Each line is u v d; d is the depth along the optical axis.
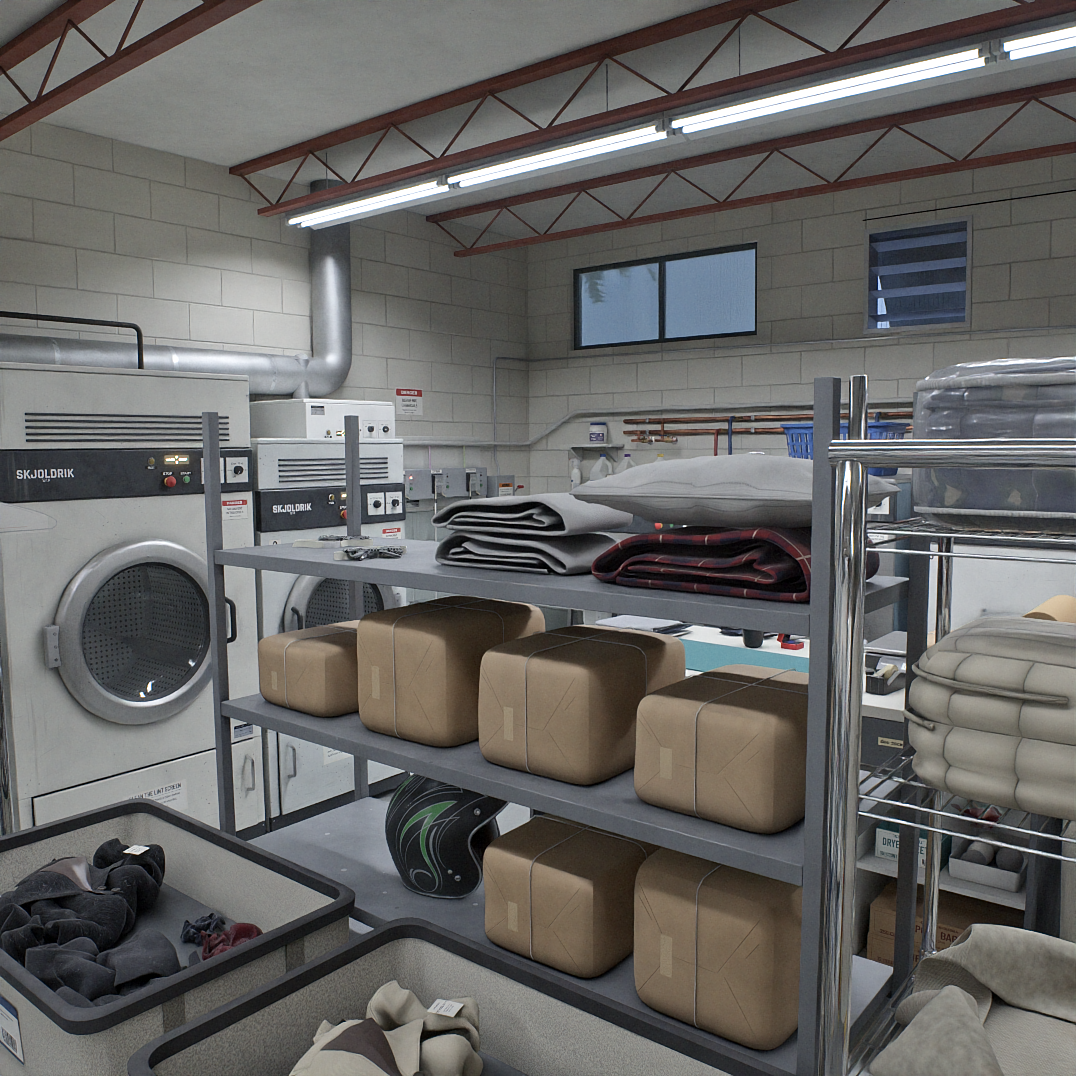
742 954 1.459
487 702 1.758
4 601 3.085
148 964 1.793
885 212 5.522
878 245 5.605
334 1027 1.548
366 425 5.241
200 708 3.676
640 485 1.507
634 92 4.160
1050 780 1.154
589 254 6.863
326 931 1.850
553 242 7.058
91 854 2.335
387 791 4.547
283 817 4.011
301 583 3.976
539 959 1.731
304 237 5.618
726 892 1.486
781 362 6.007
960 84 4.033
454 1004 1.551
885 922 2.738
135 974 1.778
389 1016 1.637
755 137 4.775
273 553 2.122
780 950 1.443
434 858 1.969
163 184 4.902
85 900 2.005
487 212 6.296
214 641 2.224
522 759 1.715
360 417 5.207
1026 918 2.463
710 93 3.376
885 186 5.509
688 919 1.516
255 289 5.377
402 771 4.519
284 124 4.520
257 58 3.737
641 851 1.782
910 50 3.049
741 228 6.105
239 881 2.166
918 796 1.646
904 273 5.807
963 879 2.609
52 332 4.504
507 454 7.156
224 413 3.695
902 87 3.239
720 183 5.623
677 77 3.988
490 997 1.681
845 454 0.927
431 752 1.853
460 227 6.638
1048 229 4.986
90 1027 1.474
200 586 3.604
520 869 1.739
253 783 3.811
